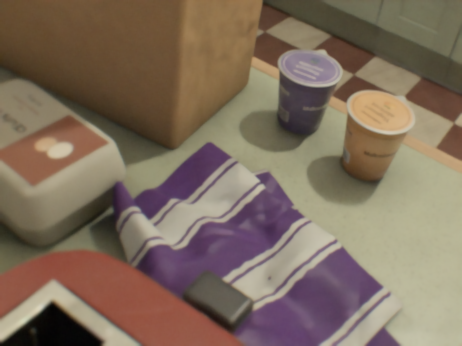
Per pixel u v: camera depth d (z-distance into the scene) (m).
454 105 2.174
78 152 0.495
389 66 2.307
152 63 0.567
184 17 0.526
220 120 0.674
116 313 0.256
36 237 0.477
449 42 2.105
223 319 0.294
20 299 0.252
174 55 0.549
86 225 0.524
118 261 0.278
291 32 2.377
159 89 0.581
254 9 0.659
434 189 0.648
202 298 0.301
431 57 2.242
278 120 0.688
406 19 2.157
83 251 0.279
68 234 0.513
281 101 0.663
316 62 0.664
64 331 0.263
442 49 2.131
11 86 0.545
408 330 0.499
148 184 0.577
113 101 0.620
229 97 0.699
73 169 0.481
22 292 0.255
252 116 0.691
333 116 0.720
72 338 0.262
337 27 2.400
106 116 0.638
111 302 0.259
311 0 2.407
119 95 0.611
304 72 0.643
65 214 0.482
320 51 0.685
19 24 0.624
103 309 0.256
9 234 0.501
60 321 0.260
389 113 0.611
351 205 0.605
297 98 0.643
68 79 0.634
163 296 0.267
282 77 0.644
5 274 0.260
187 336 0.254
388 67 2.300
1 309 0.247
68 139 0.505
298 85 0.630
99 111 0.638
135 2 0.537
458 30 2.067
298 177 0.624
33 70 0.653
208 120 0.670
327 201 0.604
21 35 0.632
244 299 0.305
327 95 0.649
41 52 0.631
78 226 0.521
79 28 0.586
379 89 2.165
